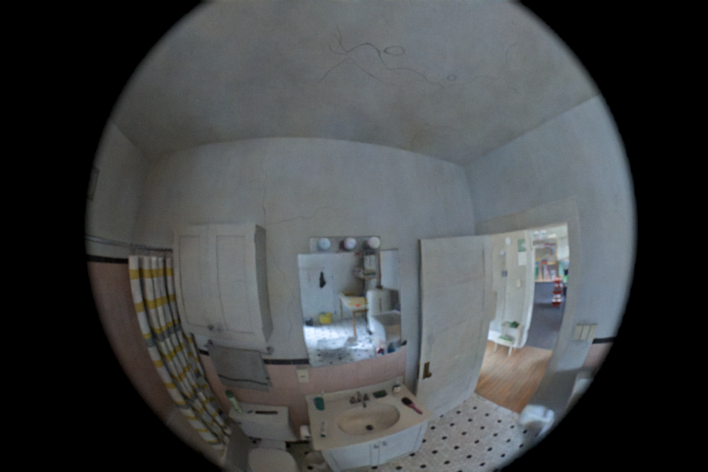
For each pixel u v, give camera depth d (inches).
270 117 32.53
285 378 31.64
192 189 31.23
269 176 39.16
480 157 53.31
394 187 49.72
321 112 34.39
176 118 18.13
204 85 15.24
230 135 34.17
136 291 8.98
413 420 22.79
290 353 34.05
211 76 14.23
